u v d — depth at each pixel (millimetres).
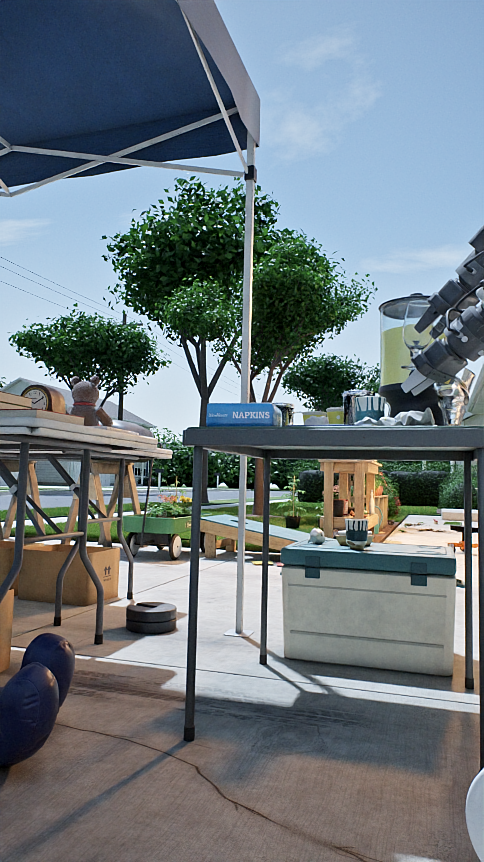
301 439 1349
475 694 1750
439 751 1366
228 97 2583
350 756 1330
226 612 2765
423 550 2089
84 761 1274
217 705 1613
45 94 2680
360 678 1869
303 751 1348
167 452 3011
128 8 2302
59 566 2879
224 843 998
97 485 4885
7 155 2985
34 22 2403
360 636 1986
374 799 1150
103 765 1259
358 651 1986
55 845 981
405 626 1946
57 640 1456
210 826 1046
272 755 1325
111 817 1066
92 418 2541
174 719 1511
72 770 1234
